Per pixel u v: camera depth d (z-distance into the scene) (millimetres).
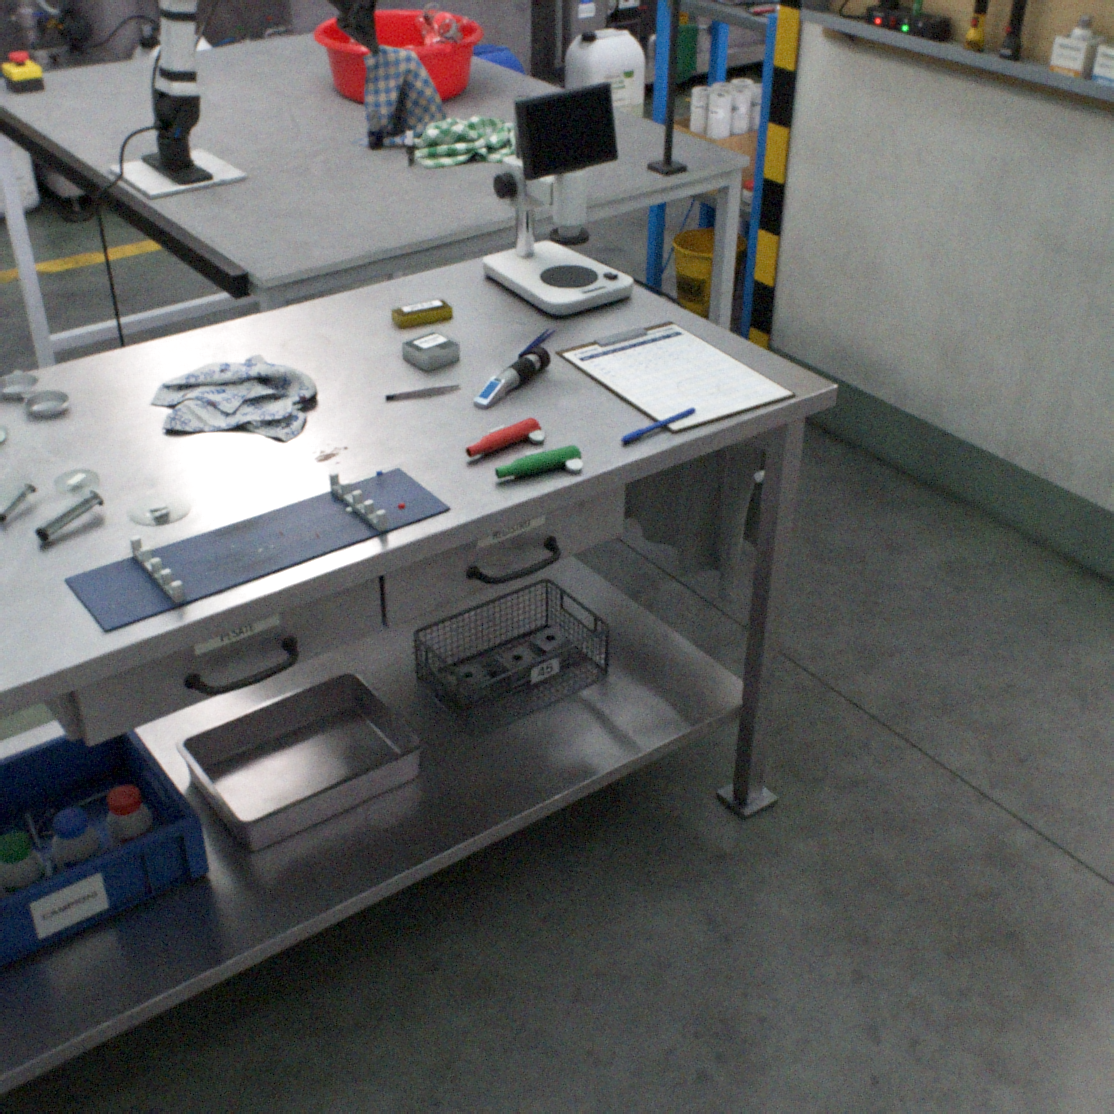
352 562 1717
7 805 2196
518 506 1841
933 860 2479
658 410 2048
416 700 2477
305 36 3833
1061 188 3000
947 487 3531
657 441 1979
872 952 2305
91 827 2190
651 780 2646
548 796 2274
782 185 3647
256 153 2982
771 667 2421
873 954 2302
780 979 2258
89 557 1723
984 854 2492
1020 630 3053
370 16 2931
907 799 2607
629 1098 2074
